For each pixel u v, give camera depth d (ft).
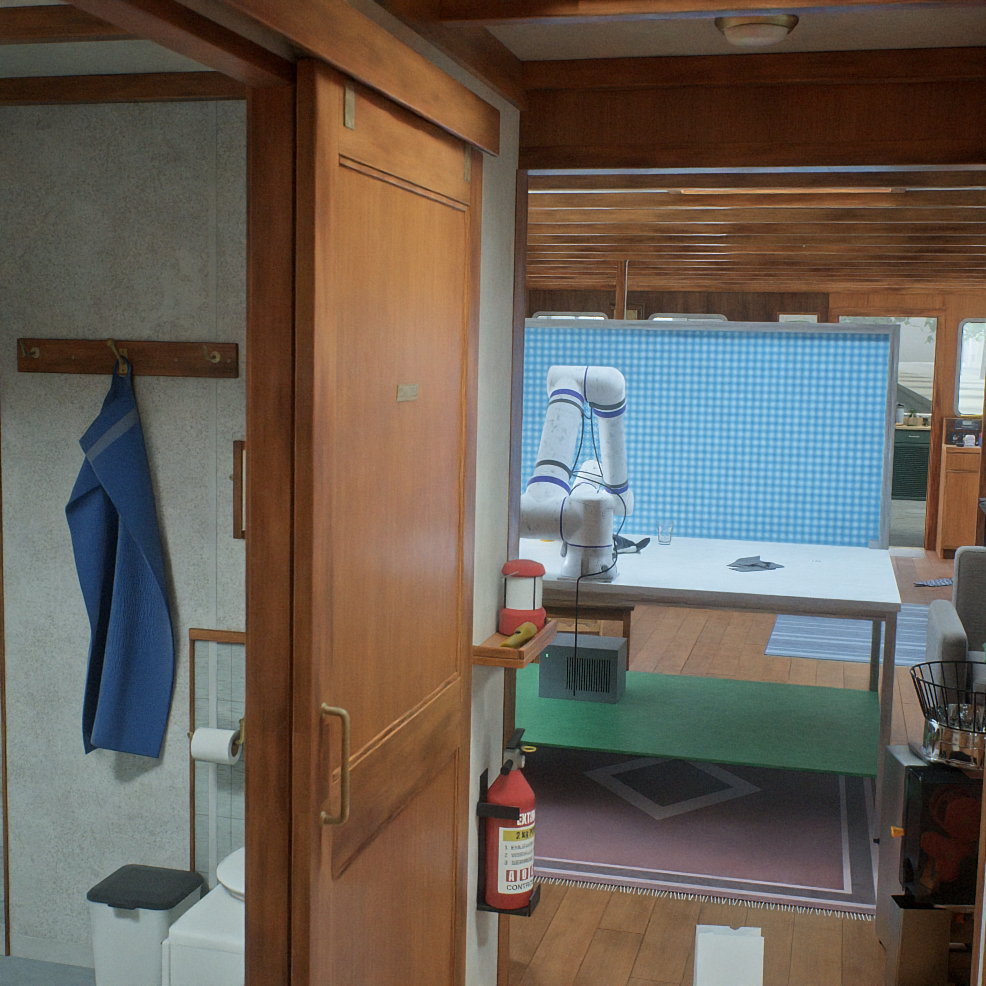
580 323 19.428
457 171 8.044
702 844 14.888
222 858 11.247
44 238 11.089
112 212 10.911
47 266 11.108
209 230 10.704
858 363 18.624
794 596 14.951
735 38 8.326
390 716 7.390
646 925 12.789
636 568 16.598
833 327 18.561
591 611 21.204
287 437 6.134
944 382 37.541
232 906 9.516
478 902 9.921
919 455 50.868
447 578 8.347
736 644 25.198
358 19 6.132
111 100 10.576
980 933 9.688
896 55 9.068
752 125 9.586
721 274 33.371
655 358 19.311
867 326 18.421
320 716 6.303
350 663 6.730
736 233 21.316
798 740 16.350
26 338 11.169
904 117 9.325
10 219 11.150
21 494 11.386
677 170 9.869
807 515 19.003
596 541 15.575
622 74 9.537
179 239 10.786
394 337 7.139
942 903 11.404
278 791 6.326
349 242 6.428
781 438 18.985
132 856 11.469
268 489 6.184
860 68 9.134
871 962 12.114
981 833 9.872
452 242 8.092
